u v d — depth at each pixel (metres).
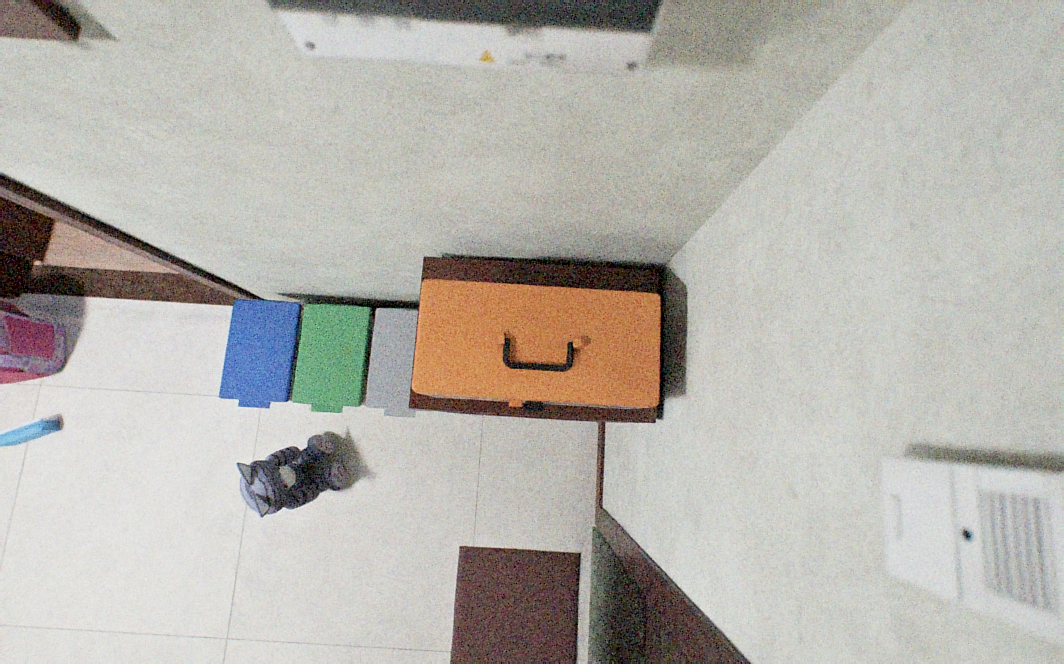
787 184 0.572
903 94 0.397
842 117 0.476
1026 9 0.300
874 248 0.420
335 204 0.856
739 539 0.638
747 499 0.622
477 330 0.845
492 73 0.507
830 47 0.447
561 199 0.784
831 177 0.487
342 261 1.183
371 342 1.481
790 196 0.563
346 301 1.617
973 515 0.282
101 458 1.738
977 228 0.324
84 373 1.785
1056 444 0.268
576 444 1.767
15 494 1.714
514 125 0.595
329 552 1.697
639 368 0.838
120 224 1.022
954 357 0.335
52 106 0.614
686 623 0.776
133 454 1.741
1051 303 0.275
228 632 1.652
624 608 1.676
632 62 0.390
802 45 0.447
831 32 0.430
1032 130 0.292
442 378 0.831
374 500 1.727
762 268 0.620
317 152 0.686
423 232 0.962
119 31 0.481
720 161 0.646
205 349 1.805
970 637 0.311
